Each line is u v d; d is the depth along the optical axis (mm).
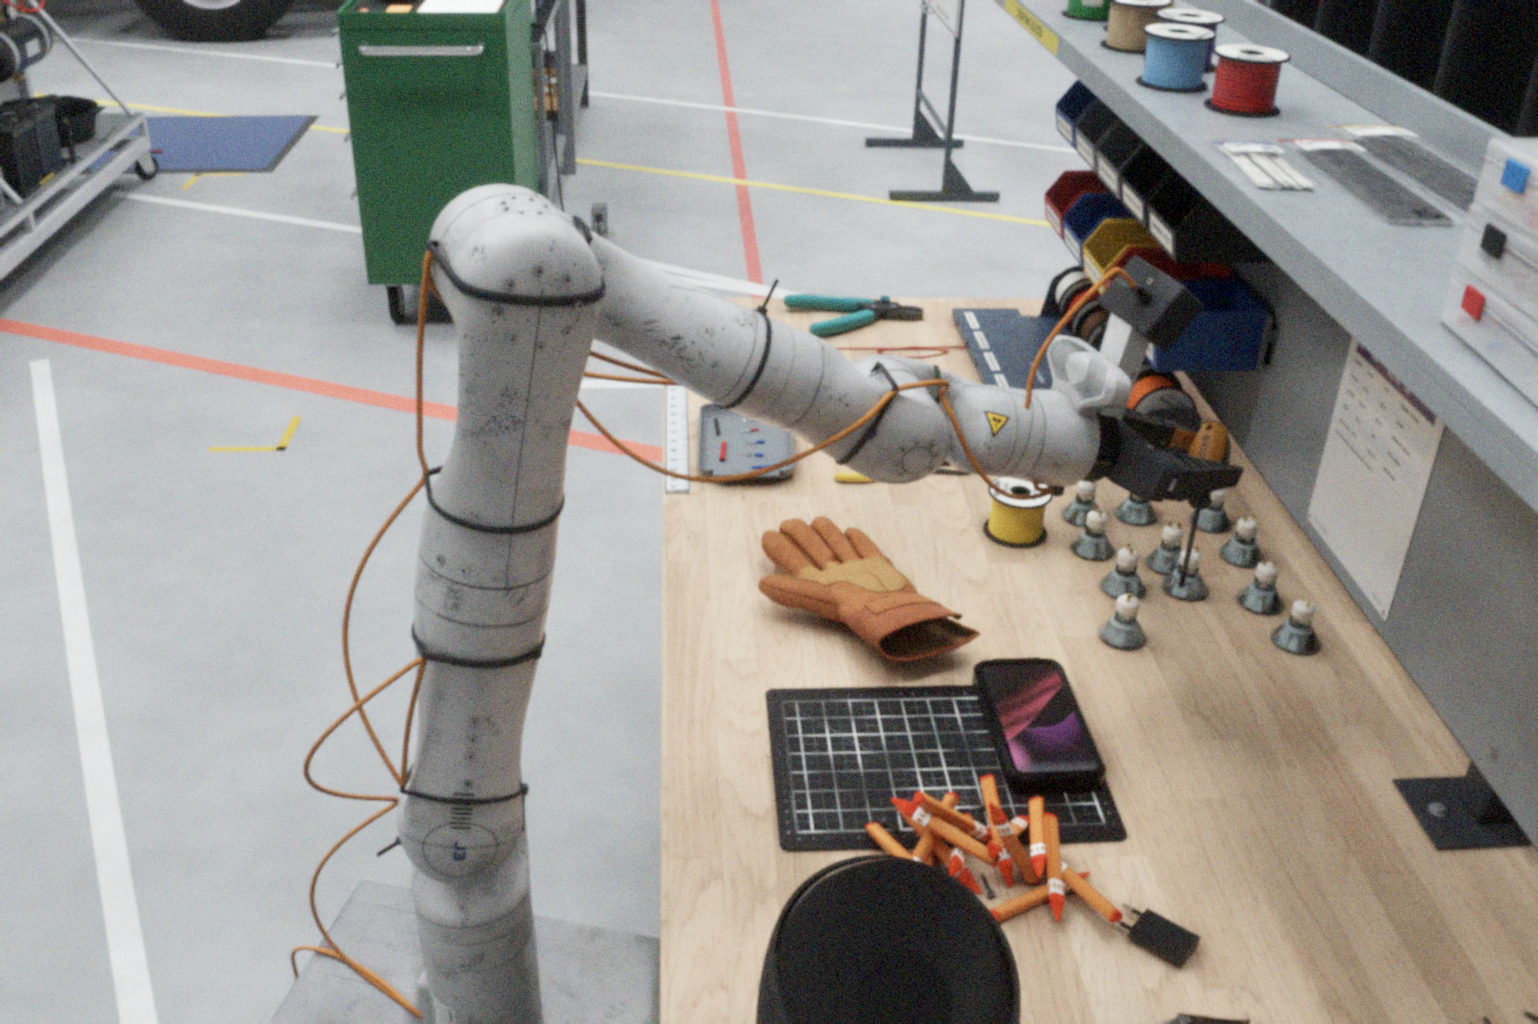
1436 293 935
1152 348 1625
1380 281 951
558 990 1242
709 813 1199
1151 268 1054
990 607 1482
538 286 793
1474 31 1461
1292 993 1039
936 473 1736
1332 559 1468
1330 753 1284
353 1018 1208
